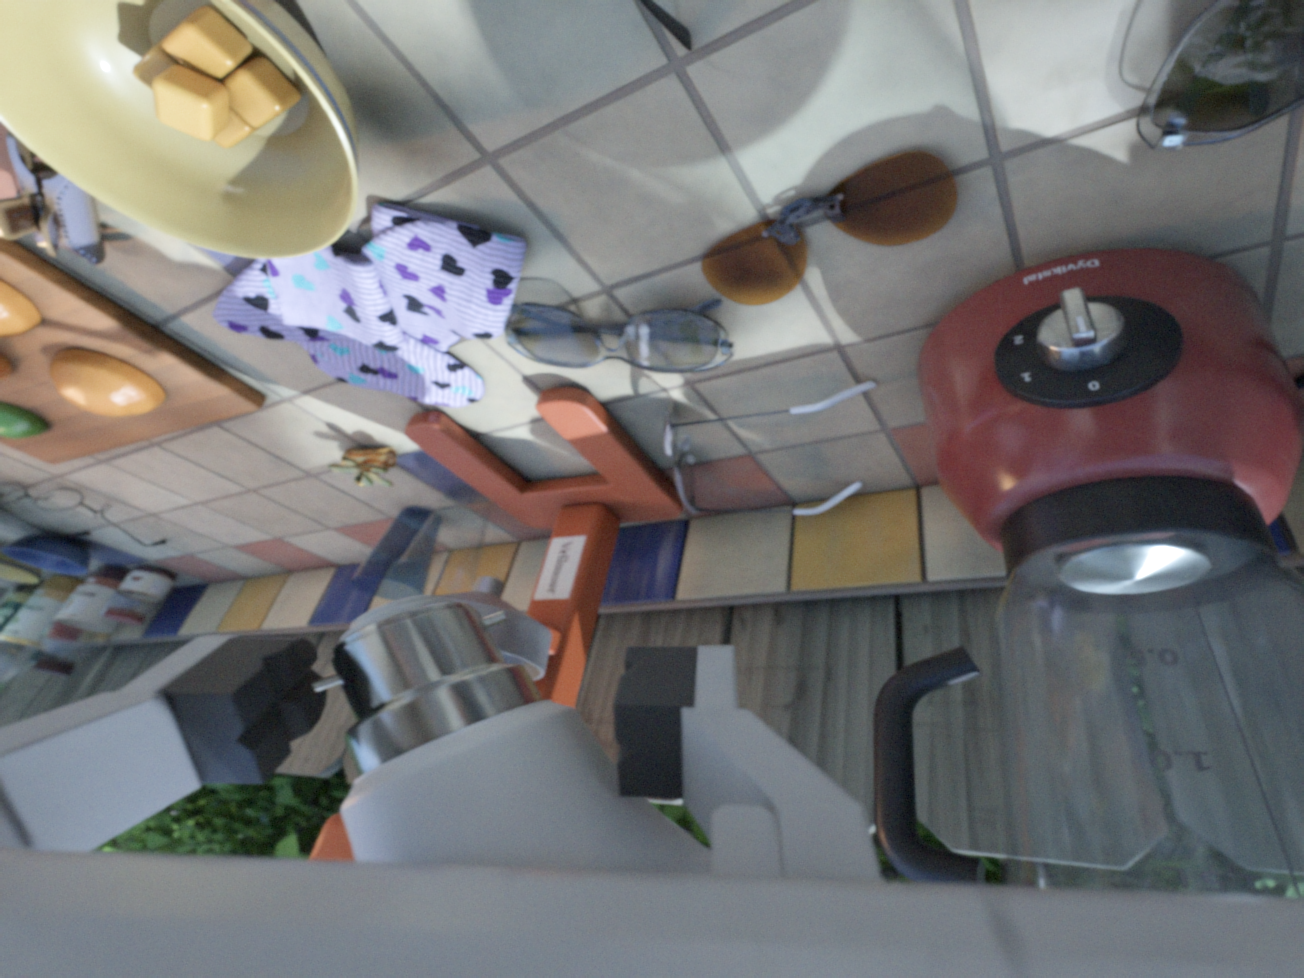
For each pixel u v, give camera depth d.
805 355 0.445
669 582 0.631
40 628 1.099
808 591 0.561
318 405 0.571
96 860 0.051
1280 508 0.301
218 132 0.304
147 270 0.447
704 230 0.366
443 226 0.370
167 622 1.069
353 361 0.495
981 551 0.506
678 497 0.616
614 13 0.276
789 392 0.480
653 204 0.355
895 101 0.293
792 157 0.322
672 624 0.643
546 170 0.345
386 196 0.371
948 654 0.321
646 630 0.653
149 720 0.084
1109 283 0.320
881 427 0.503
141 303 0.479
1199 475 0.282
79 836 0.080
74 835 0.080
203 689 0.086
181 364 0.513
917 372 0.425
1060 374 0.302
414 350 0.475
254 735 0.090
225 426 0.623
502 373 0.501
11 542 0.927
